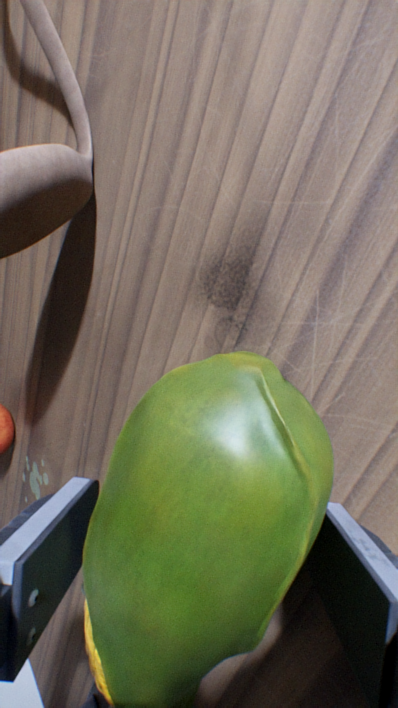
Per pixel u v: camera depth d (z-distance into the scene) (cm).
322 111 9.0
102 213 17.4
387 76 7.9
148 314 15.1
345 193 8.7
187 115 12.5
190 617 6.4
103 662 7.7
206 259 12.3
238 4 10.6
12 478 32.5
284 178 9.9
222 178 11.5
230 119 11.1
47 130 21.5
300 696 10.6
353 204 8.5
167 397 6.8
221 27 11.2
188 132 12.6
